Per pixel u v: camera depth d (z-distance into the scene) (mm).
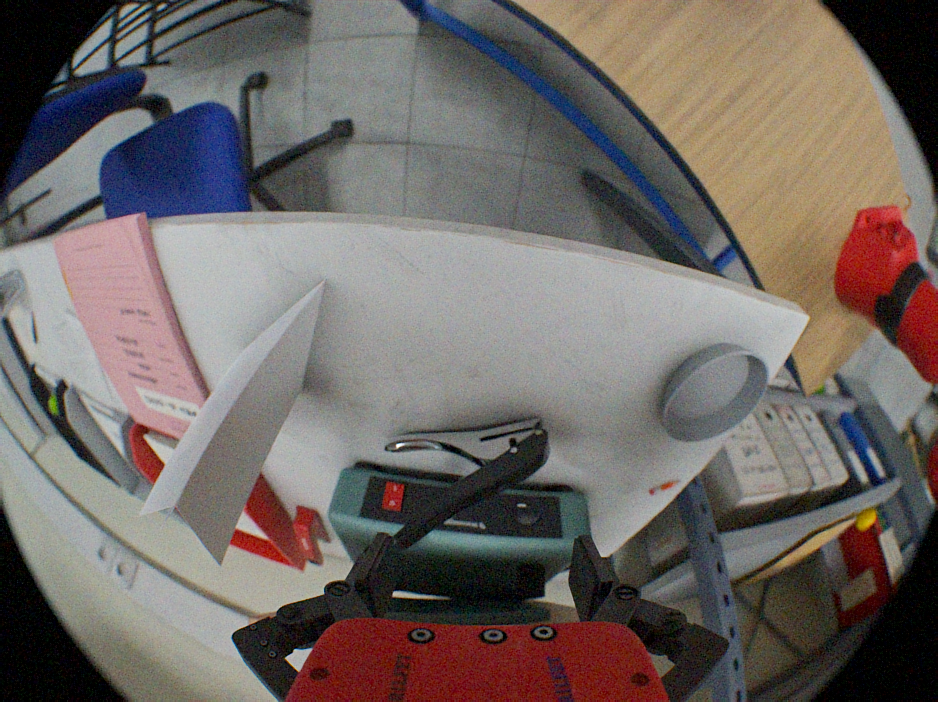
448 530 304
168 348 271
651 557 651
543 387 281
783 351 240
